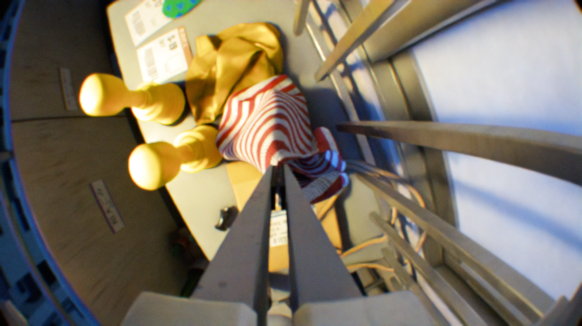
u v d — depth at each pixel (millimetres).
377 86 372
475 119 238
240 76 440
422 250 437
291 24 446
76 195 709
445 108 293
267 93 387
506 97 172
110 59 1128
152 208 1252
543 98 120
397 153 396
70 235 601
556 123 112
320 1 363
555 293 113
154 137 472
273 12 439
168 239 1274
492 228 262
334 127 490
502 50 148
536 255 165
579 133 82
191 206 504
